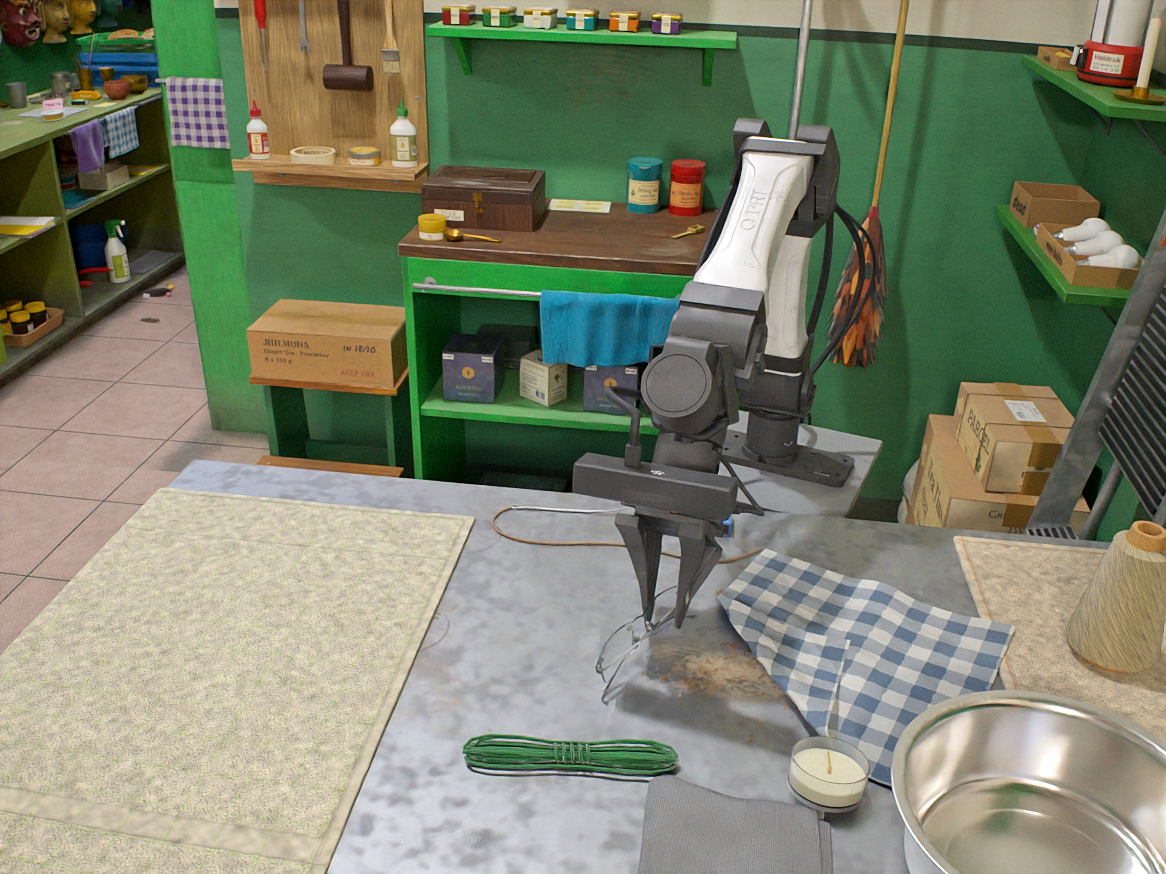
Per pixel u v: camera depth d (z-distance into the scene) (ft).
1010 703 2.485
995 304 7.514
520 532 3.521
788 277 3.683
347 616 3.072
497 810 2.462
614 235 6.807
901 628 3.092
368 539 3.435
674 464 2.882
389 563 3.316
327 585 3.206
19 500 8.729
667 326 6.340
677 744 2.666
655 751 2.598
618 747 2.609
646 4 6.897
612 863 2.335
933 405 7.943
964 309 7.563
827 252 3.792
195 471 3.835
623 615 3.132
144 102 12.434
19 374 10.912
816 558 3.427
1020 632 3.080
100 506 8.680
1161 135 5.716
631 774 2.572
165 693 2.763
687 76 7.076
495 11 6.737
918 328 7.677
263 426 9.836
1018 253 7.321
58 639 2.947
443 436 7.902
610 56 7.084
